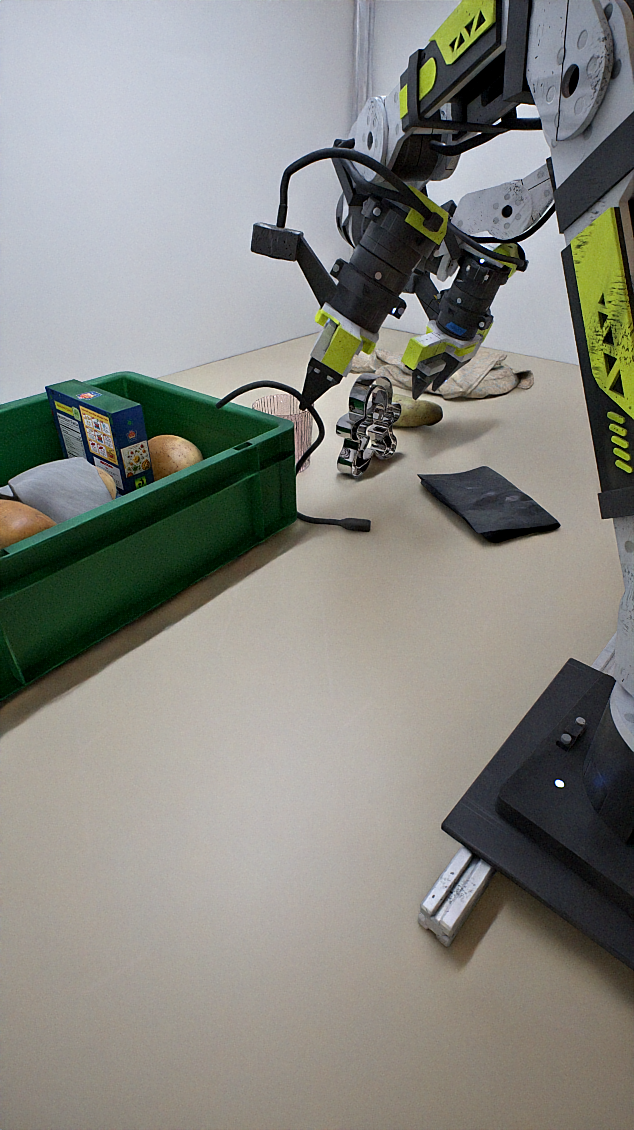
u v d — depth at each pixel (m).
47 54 0.806
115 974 0.307
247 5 0.983
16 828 0.373
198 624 0.532
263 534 0.627
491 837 0.338
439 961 0.311
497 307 1.226
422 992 0.299
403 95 0.418
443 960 0.311
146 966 0.310
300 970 0.307
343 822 0.374
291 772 0.405
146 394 0.733
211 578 0.590
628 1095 0.268
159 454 0.683
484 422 0.927
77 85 0.845
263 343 1.284
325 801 0.387
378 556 0.621
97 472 0.569
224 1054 0.280
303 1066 0.276
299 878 0.346
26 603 0.451
